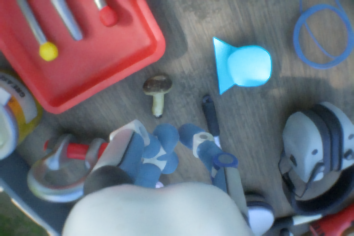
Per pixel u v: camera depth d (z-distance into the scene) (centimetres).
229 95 30.2
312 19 26.1
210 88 29.5
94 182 7.5
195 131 17.9
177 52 26.9
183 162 34.8
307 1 25.0
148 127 31.4
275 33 26.7
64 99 26.7
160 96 27.5
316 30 26.8
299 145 27.3
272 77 29.4
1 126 22.2
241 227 7.1
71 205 37.4
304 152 26.6
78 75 26.8
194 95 29.7
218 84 29.3
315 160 26.9
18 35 23.5
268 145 34.6
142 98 29.3
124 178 8.2
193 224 6.3
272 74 29.2
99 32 24.7
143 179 15.2
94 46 25.4
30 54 24.6
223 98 30.3
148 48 25.7
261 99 30.8
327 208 35.3
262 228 37.5
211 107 29.1
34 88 24.4
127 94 28.9
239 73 26.0
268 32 26.6
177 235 6.0
